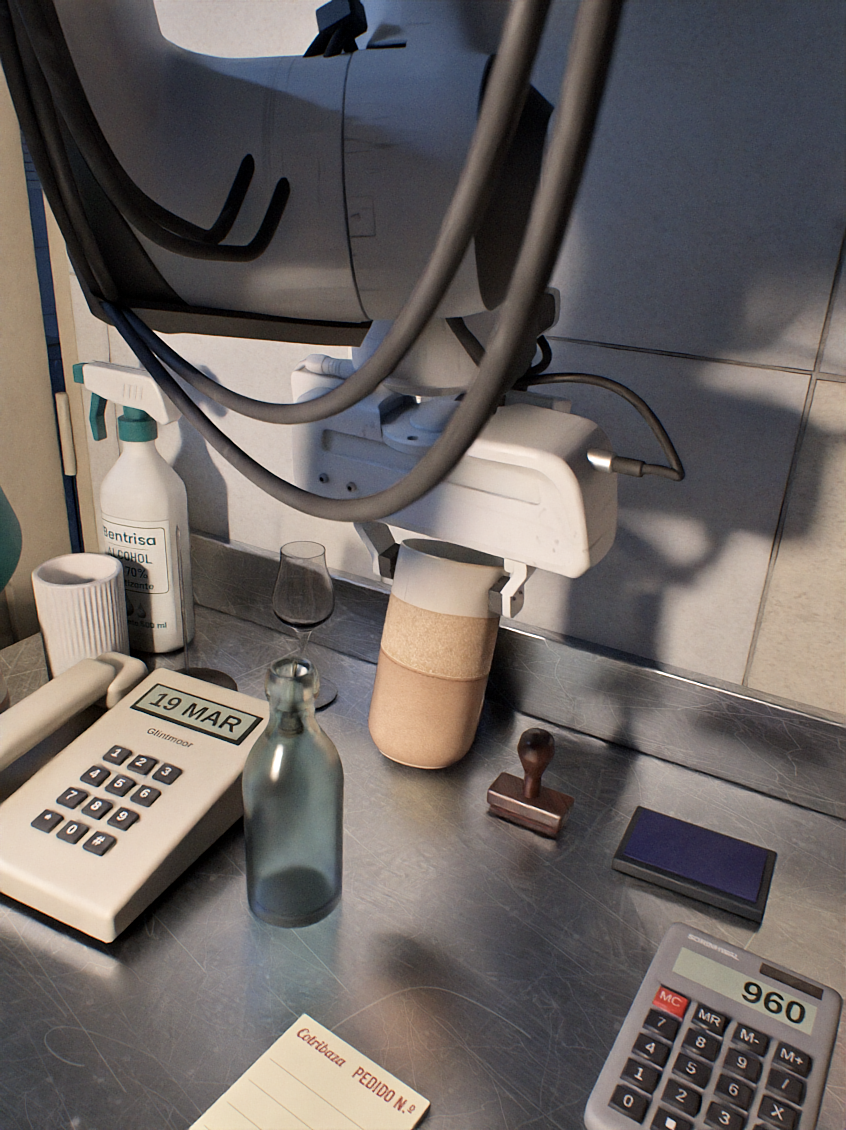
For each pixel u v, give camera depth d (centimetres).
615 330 64.7
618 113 59.8
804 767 67.3
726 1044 47.4
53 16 20.8
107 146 24.2
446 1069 47.1
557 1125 44.6
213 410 86.4
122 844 56.3
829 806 67.4
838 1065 48.4
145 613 83.0
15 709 63.5
